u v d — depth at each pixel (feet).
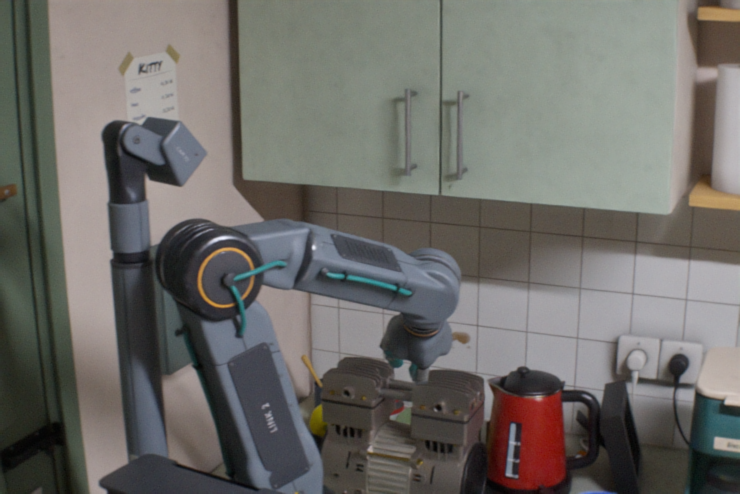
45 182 4.952
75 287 5.307
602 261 6.780
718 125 5.824
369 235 7.426
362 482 5.966
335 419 6.007
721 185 5.854
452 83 5.832
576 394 6.158
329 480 6.057
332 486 6.070
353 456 5.996
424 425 5.785
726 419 5.235
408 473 5.843
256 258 3.800
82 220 5.309
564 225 6.827
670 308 6.666
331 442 6.075
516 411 6.107
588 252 6.805
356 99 6.093
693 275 6.553
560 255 6.888
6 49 4.658
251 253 3.784
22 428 5.018
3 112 4.693
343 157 6.218
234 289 3.746
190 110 6.133
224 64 6.424
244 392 3.937
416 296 4.305
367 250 4.205
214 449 6.767
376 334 7.598
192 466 6.530
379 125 6.074
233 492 3.636
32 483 5.114
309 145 6.291
